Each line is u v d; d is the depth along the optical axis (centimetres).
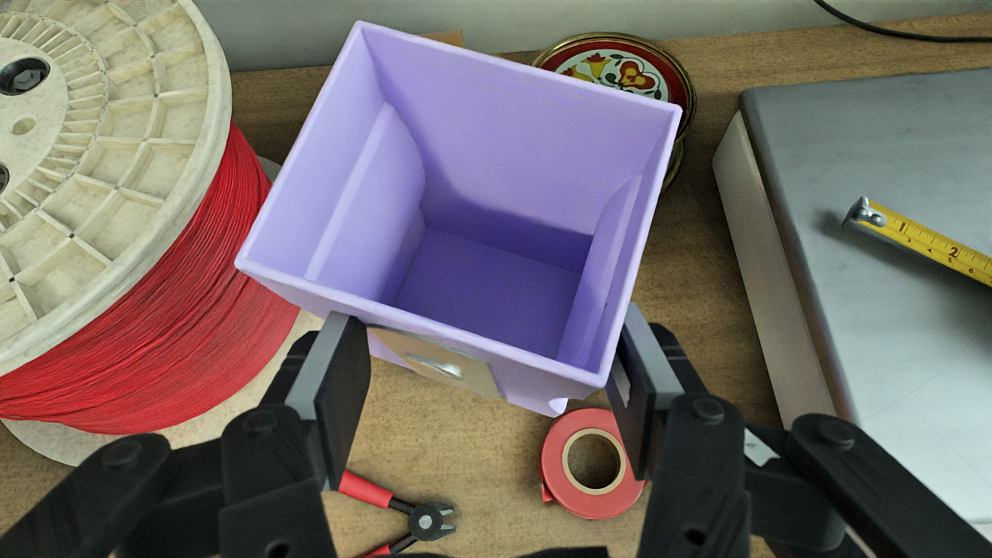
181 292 27.1
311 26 48.3
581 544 32.6
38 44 26.6
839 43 48.3
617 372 12.1
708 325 38.0
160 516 8.3
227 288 29.8
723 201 39.7
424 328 10.9
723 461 8.3
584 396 12.3
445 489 34.2
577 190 16.6
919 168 30.7
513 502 33.7
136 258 21.4
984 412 25.1
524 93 13.4
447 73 13.7
